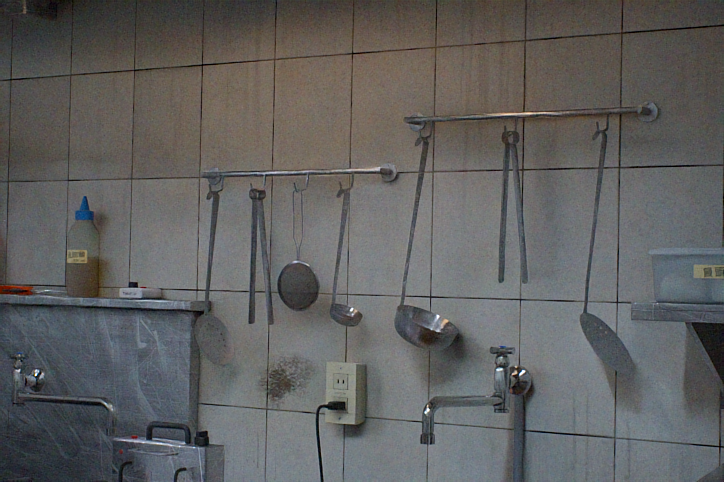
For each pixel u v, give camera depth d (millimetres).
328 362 3120
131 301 3381
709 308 2459
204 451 2883
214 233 3256
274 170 3213
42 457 3573
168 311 3373
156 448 2949
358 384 3089
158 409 3380
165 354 3374
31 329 3607
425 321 3018
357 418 3086
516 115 2894
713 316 2455
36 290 3604
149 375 3398
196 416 3355
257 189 3184
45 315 3583
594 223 2759
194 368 3348
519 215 2865
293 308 3142
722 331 2628
